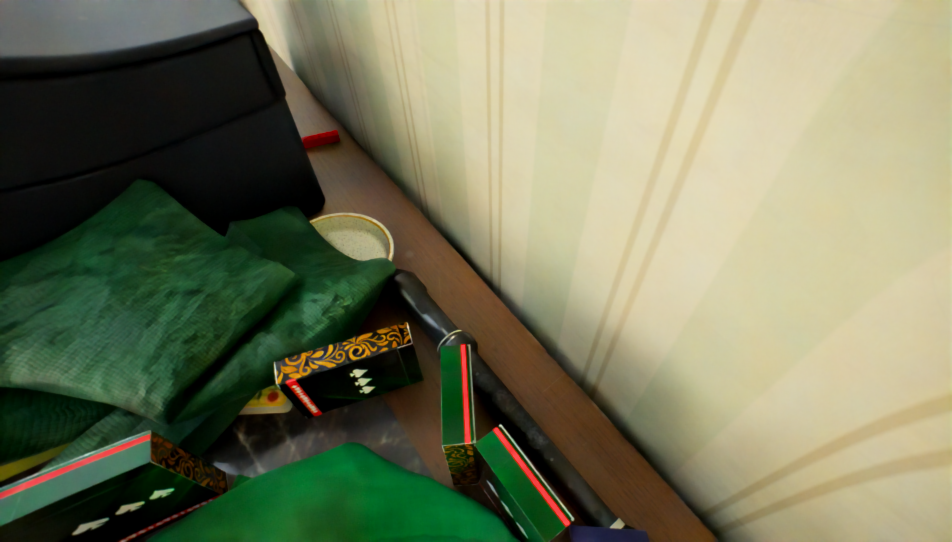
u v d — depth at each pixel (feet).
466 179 1.338
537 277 1.276
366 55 1.490
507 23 0.860
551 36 0.785
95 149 1.099
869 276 0.556
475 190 1.325
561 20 0.749
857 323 0.596
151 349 0.999
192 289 1.082
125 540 1.026
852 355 0.624
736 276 0.717
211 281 1.107
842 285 0.586
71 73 1.013
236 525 1.011
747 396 0.829
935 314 0.530
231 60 1.144
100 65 1.020
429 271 1.468
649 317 0.951
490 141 1.121
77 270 1.053
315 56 1.950
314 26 1.768
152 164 1.182
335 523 0.984
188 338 1.026
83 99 1.038
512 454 0.855
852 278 0.572
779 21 0.502
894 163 0.485
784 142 0.557
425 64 1.197
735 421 0.891
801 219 0.587
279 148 1.369
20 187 1.093
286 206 1.470
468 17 0.948
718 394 0.893
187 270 1.107
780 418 0.789
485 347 1.315
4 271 1.054
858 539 0.797
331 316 1.155
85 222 1.131
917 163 0.474
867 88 0.473
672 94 0.651
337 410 1.206
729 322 0.777
